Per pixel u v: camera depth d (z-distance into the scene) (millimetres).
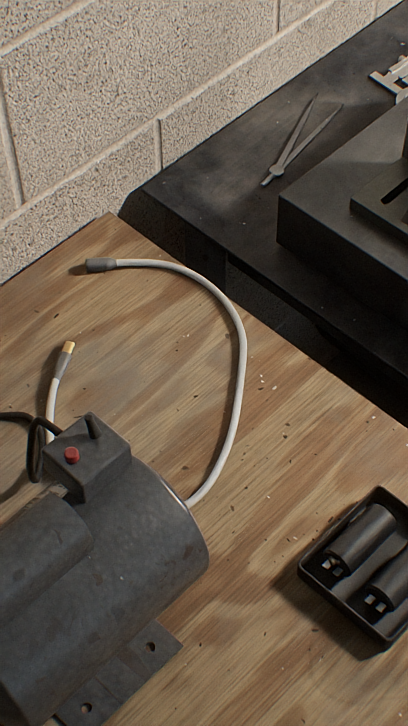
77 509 926
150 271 1289
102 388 1193
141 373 1204
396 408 2000
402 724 982
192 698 996
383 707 991
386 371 1367
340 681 1005
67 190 1284
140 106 1295
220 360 1214
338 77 1487
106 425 940
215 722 983
